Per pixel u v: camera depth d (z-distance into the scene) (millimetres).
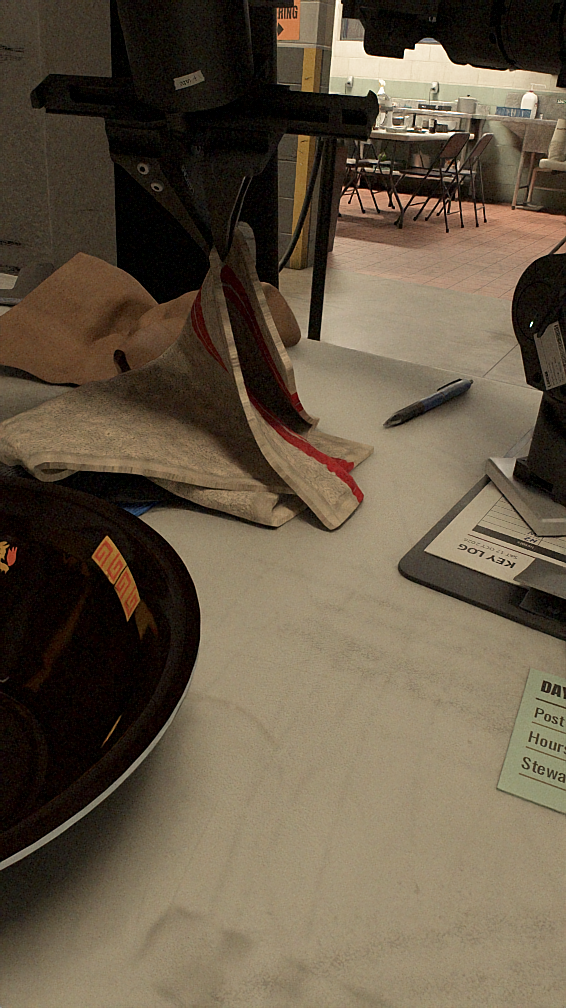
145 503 431
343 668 322
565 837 252
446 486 480
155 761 272
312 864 238
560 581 366
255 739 284
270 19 1369
